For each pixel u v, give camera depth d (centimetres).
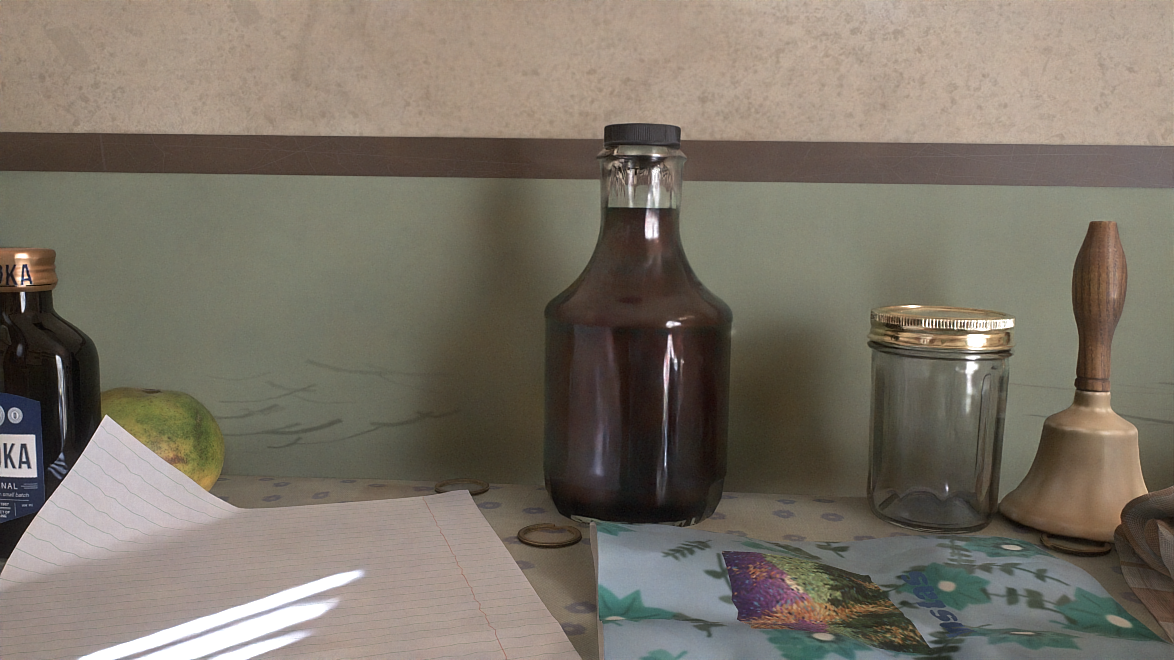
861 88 59.6
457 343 63.2
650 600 39.8
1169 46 58.1
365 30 61.5
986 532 50.3
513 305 62.6
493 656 35.1
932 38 59.0
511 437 63.6
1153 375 60.2
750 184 60.7
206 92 62.6
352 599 40.0
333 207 62.8
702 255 61.4
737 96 60.2
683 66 60.3
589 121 61.1
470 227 62.3
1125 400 60.4
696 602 39.7
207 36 62.2
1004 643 34.9
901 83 59.4
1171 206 59.0
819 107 59.9
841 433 62.0
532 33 60.7
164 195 63.5
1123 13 58.0
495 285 62.6
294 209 63.0
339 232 62.9
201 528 48.5
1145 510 45.3
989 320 48.1
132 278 64.3
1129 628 38.3
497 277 62.5
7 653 34.8
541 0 60.4
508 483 64.0
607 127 50.8
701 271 61.5
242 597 40.1
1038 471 51.6
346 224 62.8
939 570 42.4
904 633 37.2
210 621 37.7
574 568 44.1
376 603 39.7
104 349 65.0
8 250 42.8
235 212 63.3
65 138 63.5
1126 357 60.2
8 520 43.4
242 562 43.9
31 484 43.2
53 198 64.1
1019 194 59.6
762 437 62.4
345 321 63.6
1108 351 50.6
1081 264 50.6
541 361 62.9
